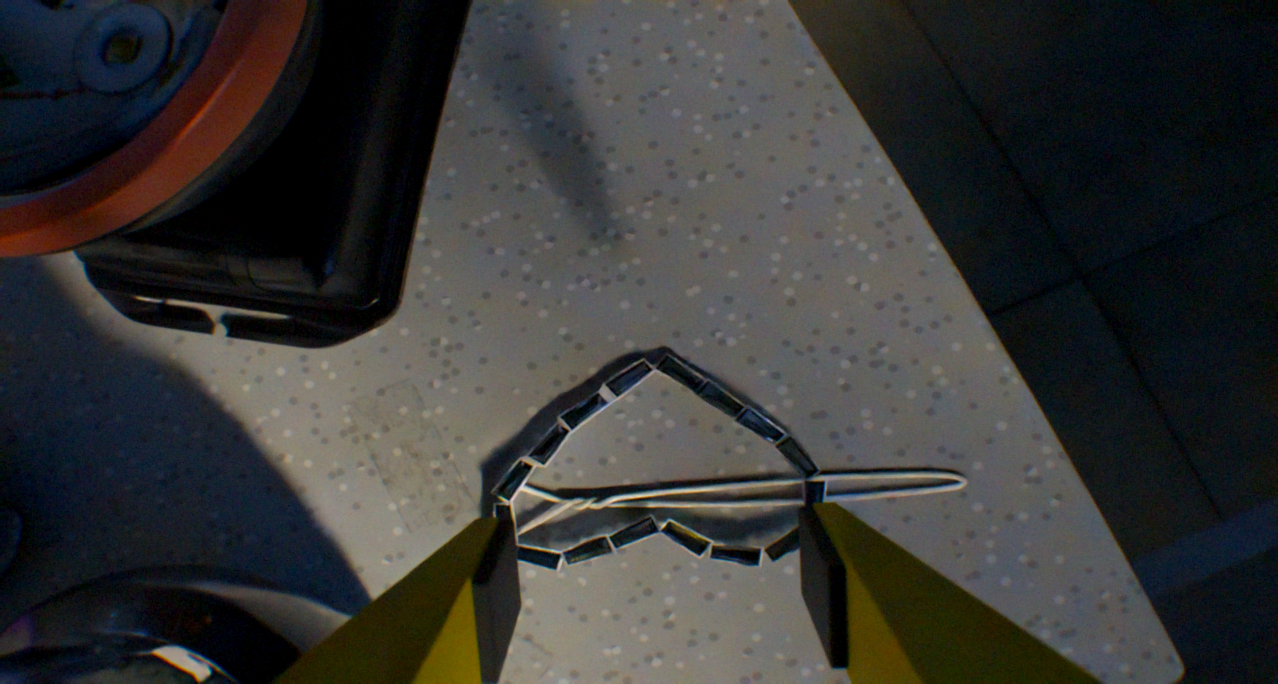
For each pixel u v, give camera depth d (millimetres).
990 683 108
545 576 243
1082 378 1100
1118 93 1126
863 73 1164
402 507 249
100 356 263
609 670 239
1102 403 1094
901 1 1168
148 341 262
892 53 1162
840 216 243
